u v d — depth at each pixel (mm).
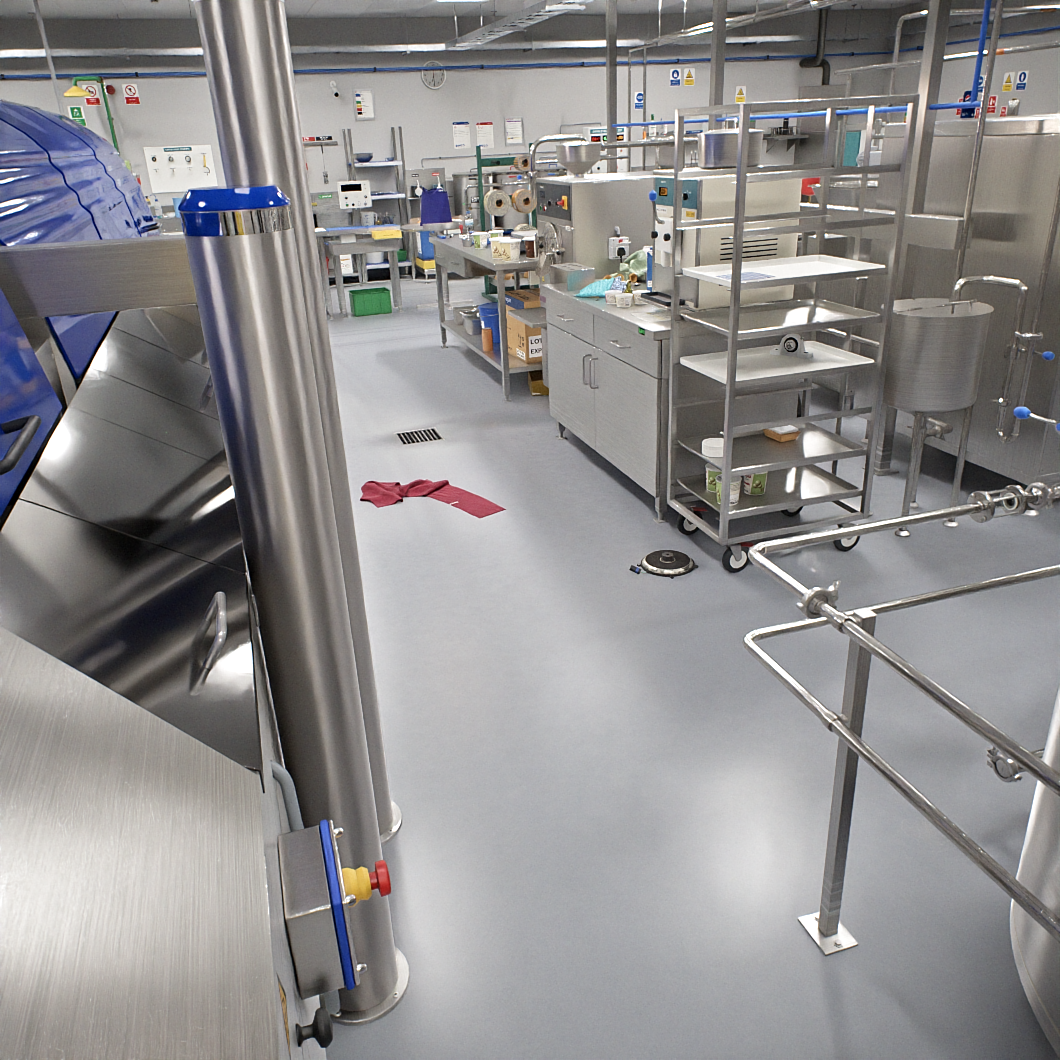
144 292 1670
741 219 2949
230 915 711
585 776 2457
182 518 1431
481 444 5129
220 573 1314
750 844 2201
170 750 828
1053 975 1498
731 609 3262
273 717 1575
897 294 4111
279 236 1256
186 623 1130
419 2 9449
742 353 3622
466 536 3961
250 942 704
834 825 1829
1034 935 1567
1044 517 3873
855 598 3297
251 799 868
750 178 2932
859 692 1691
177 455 1695
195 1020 602
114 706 815
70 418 1592
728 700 2750
